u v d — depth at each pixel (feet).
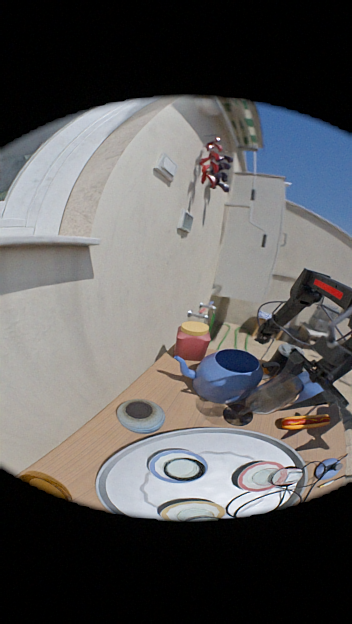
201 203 1.534
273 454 0.395
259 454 0.421
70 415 0.637
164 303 1.654
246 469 0.284
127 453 0.407
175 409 0.885
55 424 0.482
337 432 0.412
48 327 0.544
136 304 1.188
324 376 0.515
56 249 0.465
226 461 0.394
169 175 0.737
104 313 0.891
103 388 1.009
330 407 0.749
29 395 0.395
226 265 3.575
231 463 0.371
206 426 0.733
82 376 0.787
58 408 0.557
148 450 0.469
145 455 0.421
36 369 0.475
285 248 4.894
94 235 0.608
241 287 3.658
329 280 0.828
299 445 0.424
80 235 0.609
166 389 1.095
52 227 0.591
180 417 0.809
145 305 1.317
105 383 1.029
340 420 0.539
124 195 0.601
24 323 0.423
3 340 0.326
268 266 3.244
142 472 0.267
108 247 0.730
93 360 0.876
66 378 0.660
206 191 1.499
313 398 0.447
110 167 0.392
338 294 0.719
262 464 0.307
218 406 0.942
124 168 0.442
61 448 0.279
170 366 1.416
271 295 5.793
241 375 0.900
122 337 1.136
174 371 1.347
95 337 0.863
